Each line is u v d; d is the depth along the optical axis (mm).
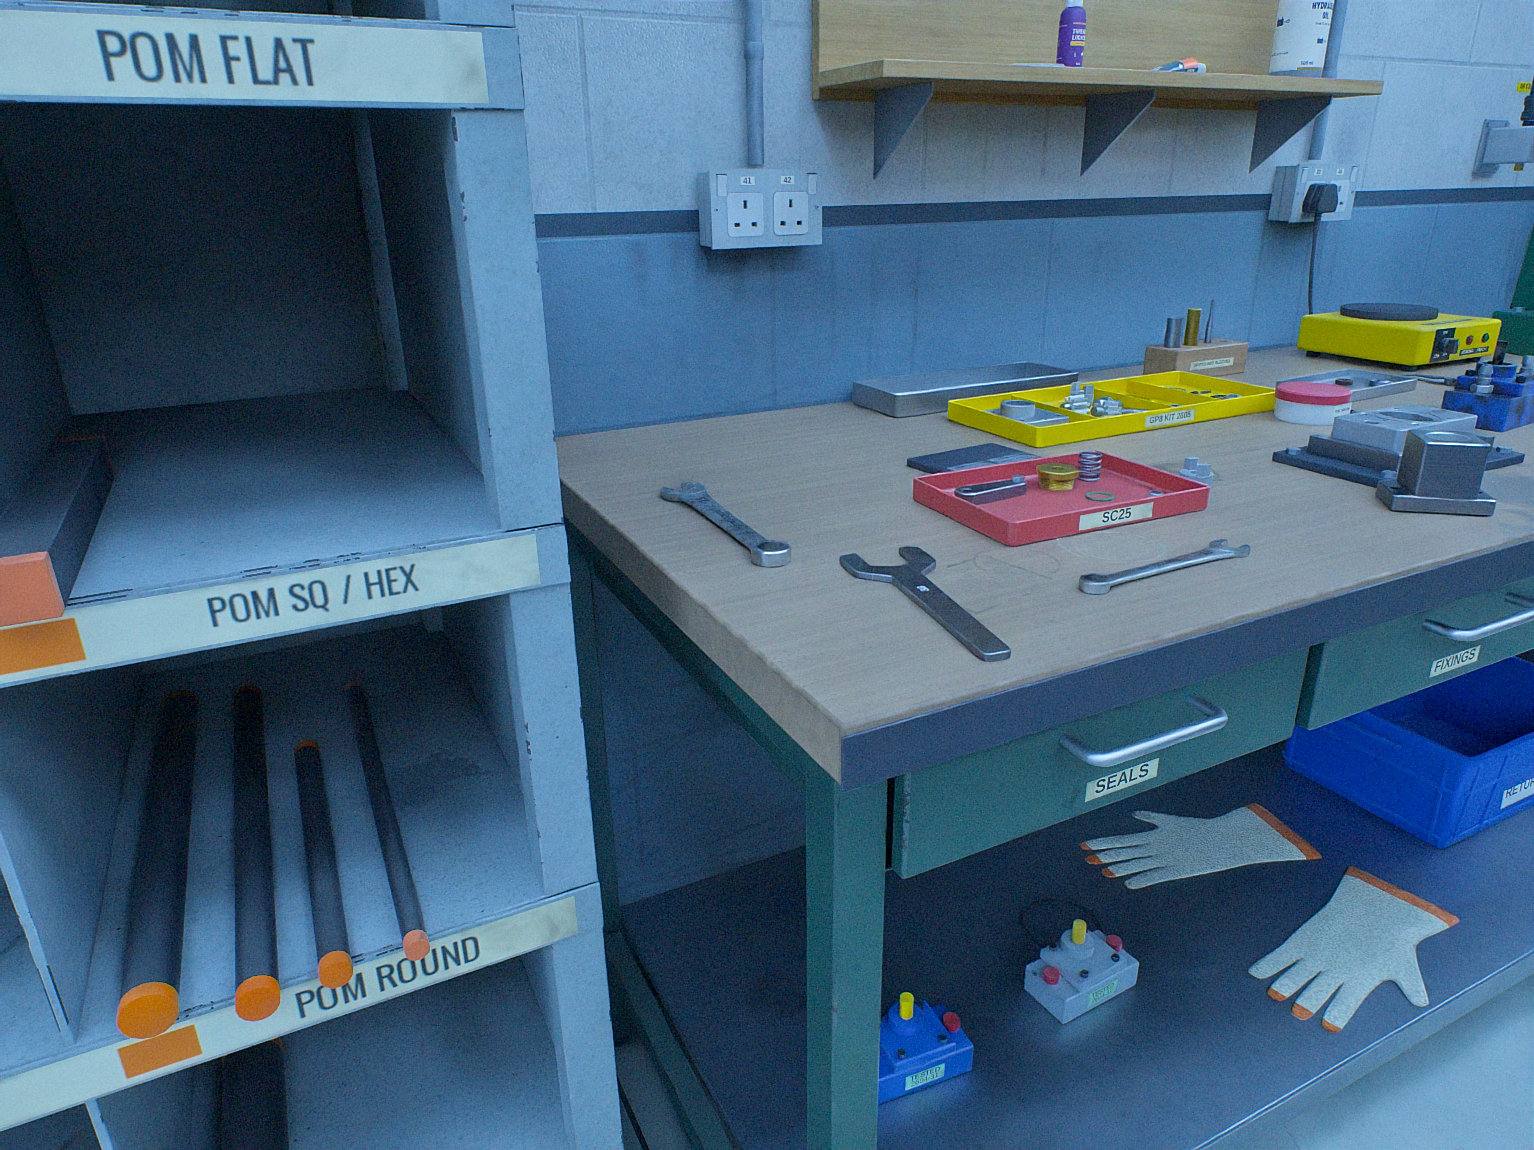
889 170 1284
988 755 653
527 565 632
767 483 991
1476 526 839
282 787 858
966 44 1251
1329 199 1562
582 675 1242
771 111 1189
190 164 940
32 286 897
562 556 641
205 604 553
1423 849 1513
